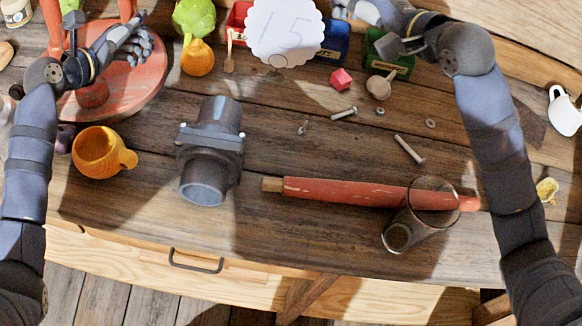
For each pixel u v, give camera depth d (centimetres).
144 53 65.5
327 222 67.4
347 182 68.0
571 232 73.8
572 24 79.5
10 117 50.0
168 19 89.7
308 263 63.0
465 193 75.1
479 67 40.5
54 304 126.8
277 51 77.5
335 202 68.2
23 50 78.6
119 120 71.1
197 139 59.7
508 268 46.1
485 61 40.2
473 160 80.1
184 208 64.8
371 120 81.4
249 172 70.5
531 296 32.7
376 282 130.5
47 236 120.1
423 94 88.4
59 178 63.7
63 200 61.7
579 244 72.3
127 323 129.4
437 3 85.9
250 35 75.1
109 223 61.1
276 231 65.2
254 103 79.5
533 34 86.4
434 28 45.1
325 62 88.9
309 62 88.0
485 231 70.9
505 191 44.1
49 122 47.9
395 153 77.8
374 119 81.7
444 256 66.9
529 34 86.8
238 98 79.3
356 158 75.7
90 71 55.4
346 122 80.1
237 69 83.6
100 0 91.1
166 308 135.3
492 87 40.9
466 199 70.6
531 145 86.1
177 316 134.4
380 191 67.7
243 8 90.5
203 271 70.6
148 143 70.5
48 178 47.4
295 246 64.2
